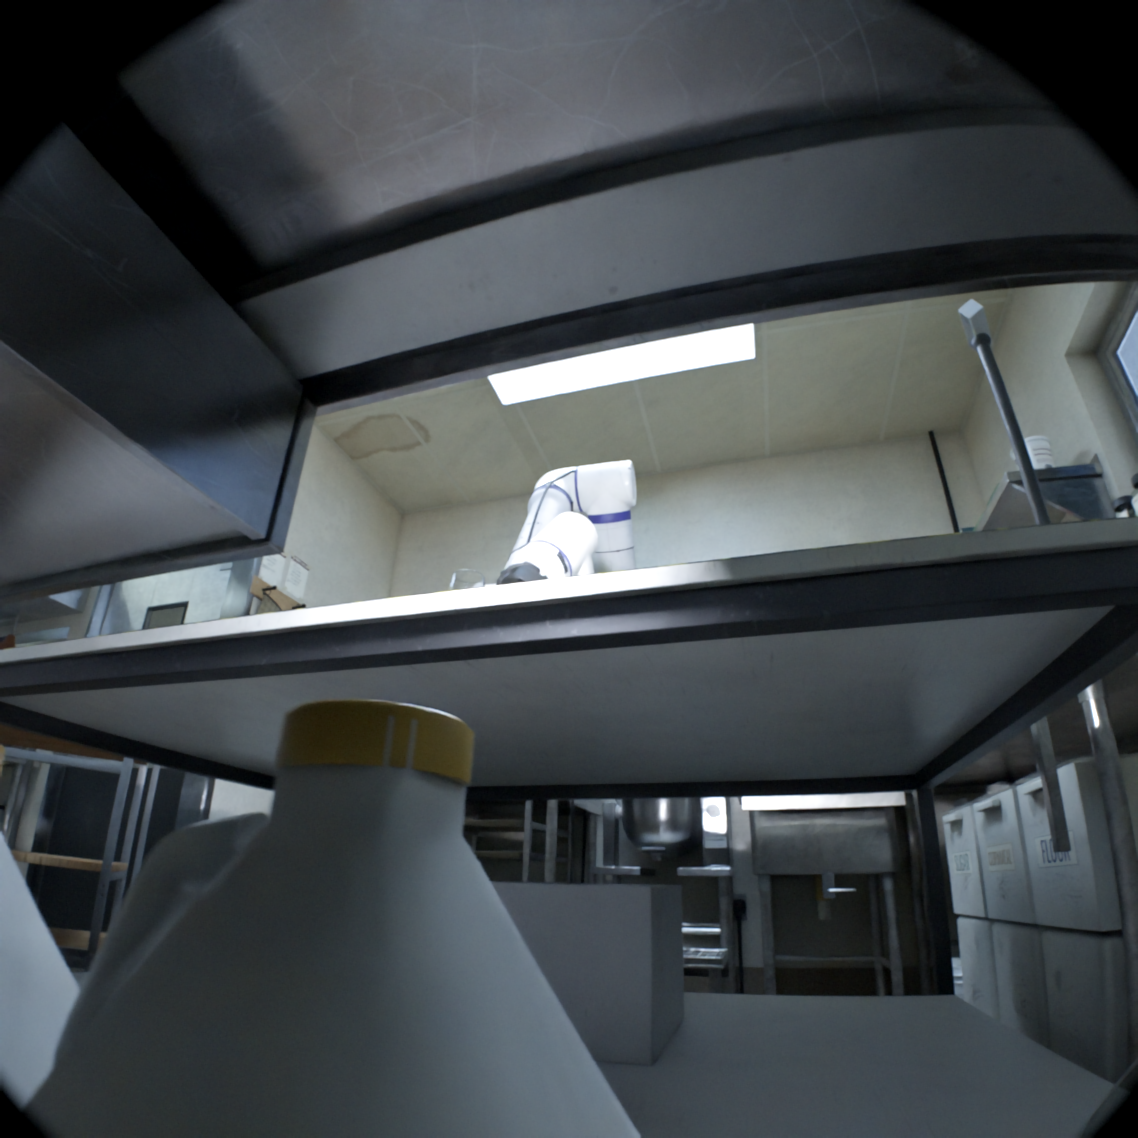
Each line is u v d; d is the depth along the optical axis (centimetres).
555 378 288.5
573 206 34.6
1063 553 50.4
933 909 145.0
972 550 52.0
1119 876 92.6
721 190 33.3
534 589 63.6
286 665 72.0
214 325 38.5
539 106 31.0
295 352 45.2
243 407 40.9
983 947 155.7
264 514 42.4
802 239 35.8
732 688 89.7
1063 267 34.9
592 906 101.1
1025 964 127.3
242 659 73.5
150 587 320.9
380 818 12.4
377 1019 9.3
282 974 9.9
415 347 44.9
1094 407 194.5
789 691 90.4
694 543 343.2
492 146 33.2
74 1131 8.0
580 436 337.2
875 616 54.9
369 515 376.6
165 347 34.7
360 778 12.6
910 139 29.4
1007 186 30.9
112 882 259.5
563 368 282.5
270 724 119.6
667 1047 100.9
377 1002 9.5
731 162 31.8
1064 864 109.4
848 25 25.8
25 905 20.0
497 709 104.1
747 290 41.2
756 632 59.1
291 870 11.6
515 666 82.8
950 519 306.4
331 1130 7.9
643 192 33.6
